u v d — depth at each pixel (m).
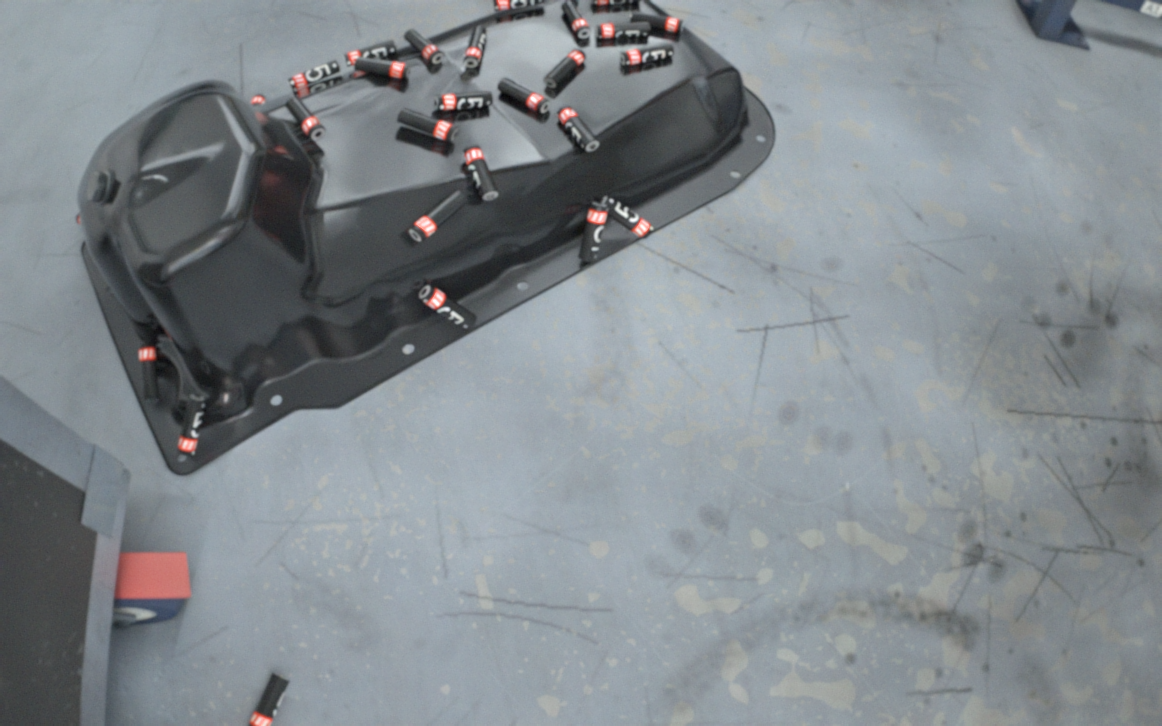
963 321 0.671
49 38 0.838
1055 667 0.535
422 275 0.613
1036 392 0.642
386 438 0.611
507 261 0.669
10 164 0.737
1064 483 0.605
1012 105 0.803
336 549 0.571
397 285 0.604
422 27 0.818
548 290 0.671
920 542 0.583
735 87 0.724
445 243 0.616
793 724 0.522
